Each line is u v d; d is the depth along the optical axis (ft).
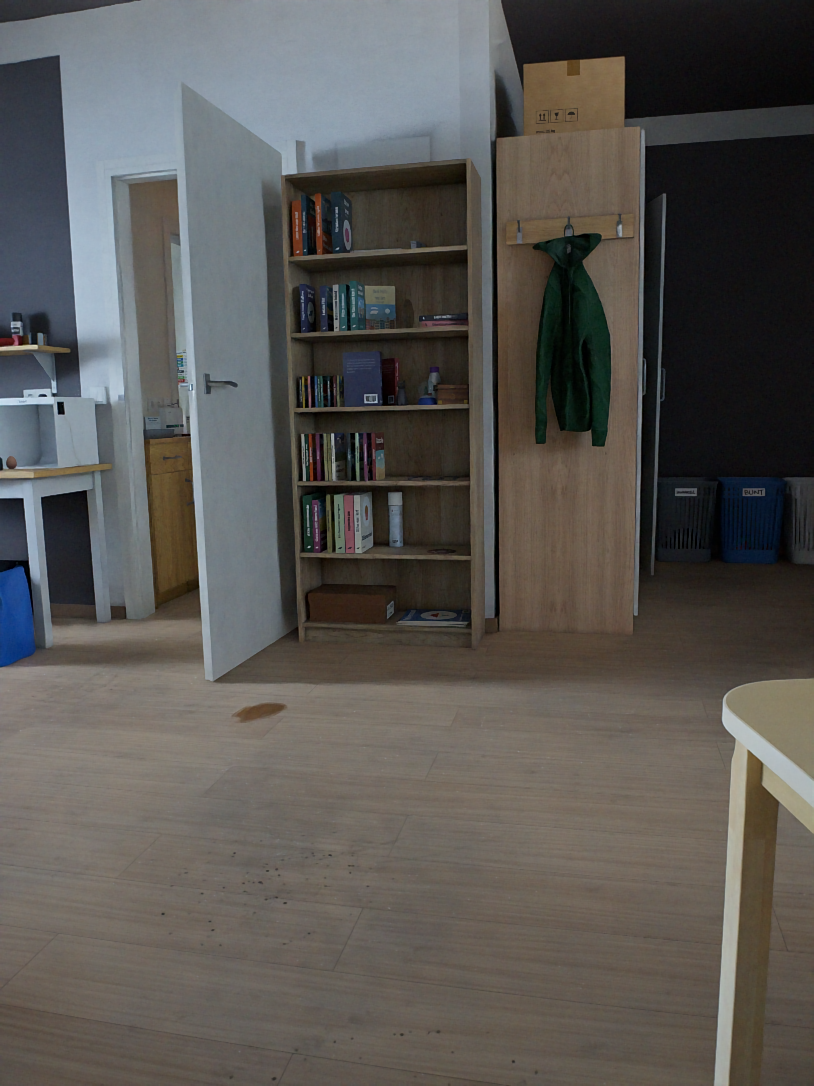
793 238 16.652
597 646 11.040
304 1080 3.859
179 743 8.010
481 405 11.233
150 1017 4.291
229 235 9.991
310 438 11.126
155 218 15.374
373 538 11.993
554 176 10.890
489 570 11.795
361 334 10.732
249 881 5.576
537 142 10.872
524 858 5.802
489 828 6.239
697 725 8.182
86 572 13.214
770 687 3.447
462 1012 4.295
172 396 16.052
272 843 6.081
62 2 11.640
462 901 5.300
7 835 6.244
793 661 10.171
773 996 4.339
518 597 11.829
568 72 10.899
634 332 10.965
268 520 11.245
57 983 4.562
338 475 11.254
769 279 16.864
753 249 16.845
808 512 16.267
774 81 15.049
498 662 10.430
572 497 11.459
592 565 11.537
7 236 12.653
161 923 5.116
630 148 10.638
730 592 14.107
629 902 5.239
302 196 10.684
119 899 5.383
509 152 10.966
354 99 11.232
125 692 9.552
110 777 7.260
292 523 12.047
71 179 12.289
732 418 17.417
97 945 4.901
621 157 10.678
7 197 12.558
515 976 4.567
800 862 5.640
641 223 10.752
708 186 16.851
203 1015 4.303
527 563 11.730
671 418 17.683
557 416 11.148
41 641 11.470
